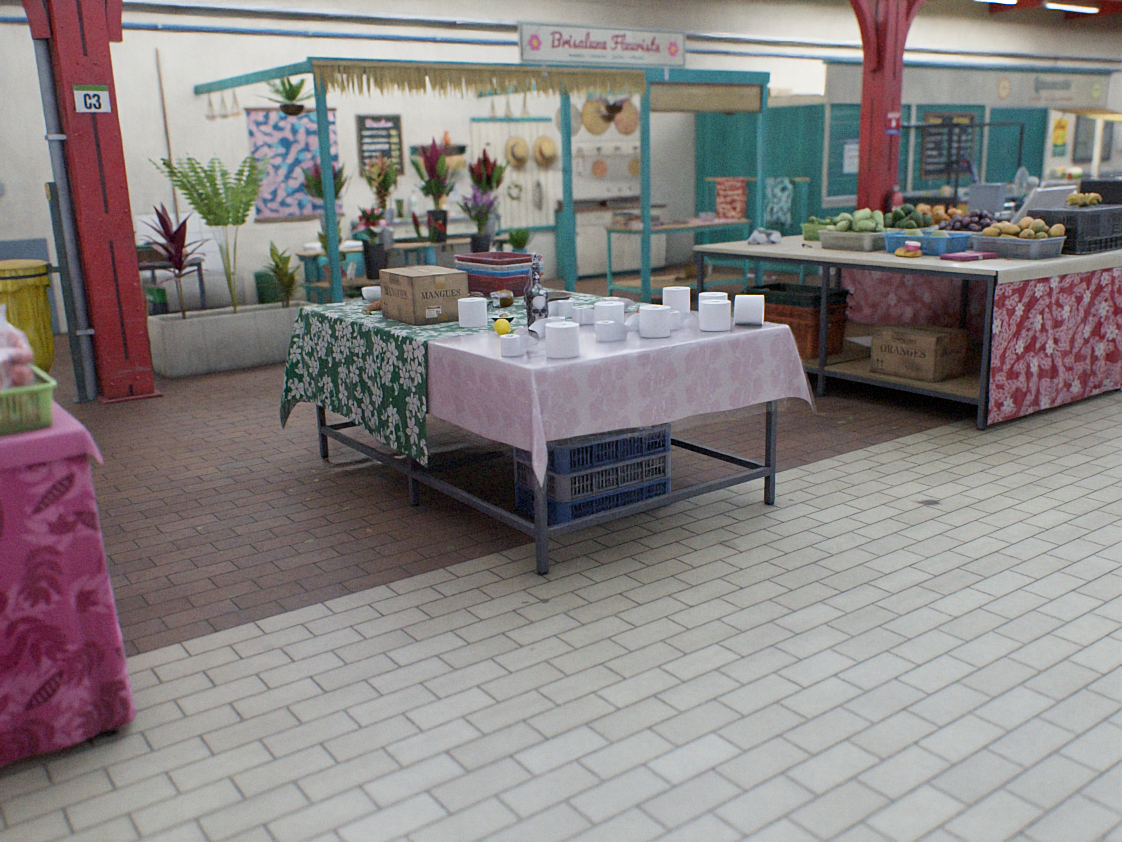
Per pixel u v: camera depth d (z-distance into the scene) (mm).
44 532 2616
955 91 13513
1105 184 8778
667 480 4538
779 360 4342
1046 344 5779
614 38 9235
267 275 10466
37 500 2593
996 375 5531
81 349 6855
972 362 6438
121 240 6702
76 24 6315
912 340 5967
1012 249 5911
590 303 5109
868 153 11114
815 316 6611
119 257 6714
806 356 6673
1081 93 15288
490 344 4082
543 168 12574
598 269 12823
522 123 12278
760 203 10707
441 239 9455
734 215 12202
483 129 11985
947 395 5745
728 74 10111
